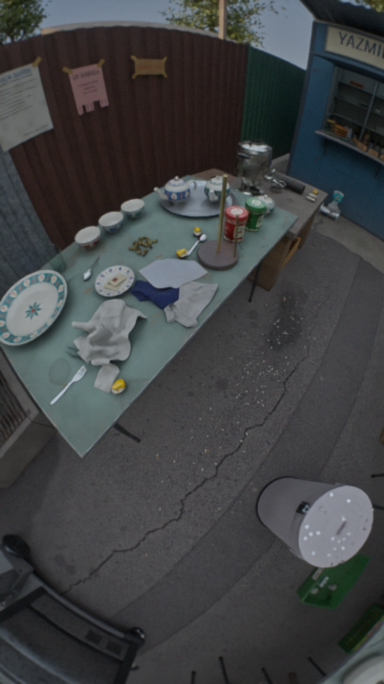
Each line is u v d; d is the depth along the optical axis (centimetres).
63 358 64.1
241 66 121.1
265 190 140.5
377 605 47.6
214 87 126.3
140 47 65.7
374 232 211.7
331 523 51.8
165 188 94.3
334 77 146.1
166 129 133.2
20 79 42.0
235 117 172.3
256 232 90.6
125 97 91.2
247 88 148.8
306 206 132.3
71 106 74.2
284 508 71.9
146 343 66.3
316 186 223.3
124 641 45.6
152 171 153.9
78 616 52.2
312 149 189.1
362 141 225.5
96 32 42.1
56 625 38.4
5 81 37.4
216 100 139.8
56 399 57.8
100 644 37.4
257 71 136.6
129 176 143.1
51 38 32.3
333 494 57.7
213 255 79.9
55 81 56.5
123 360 63.8
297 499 69.0
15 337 64.4
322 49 80.5
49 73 49.7
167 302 70.6
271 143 261.1
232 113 166.5
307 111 154.4
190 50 83.4
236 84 136.5
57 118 74.3
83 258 84.5
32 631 26.2
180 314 69.7
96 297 74.7
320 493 61.2
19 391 102.4
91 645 34.4
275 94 181.6
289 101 211.4
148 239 86.5
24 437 95.6
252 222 86.1
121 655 34.0
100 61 60.5
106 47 54.3
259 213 81.9
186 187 93.6
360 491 56.8
